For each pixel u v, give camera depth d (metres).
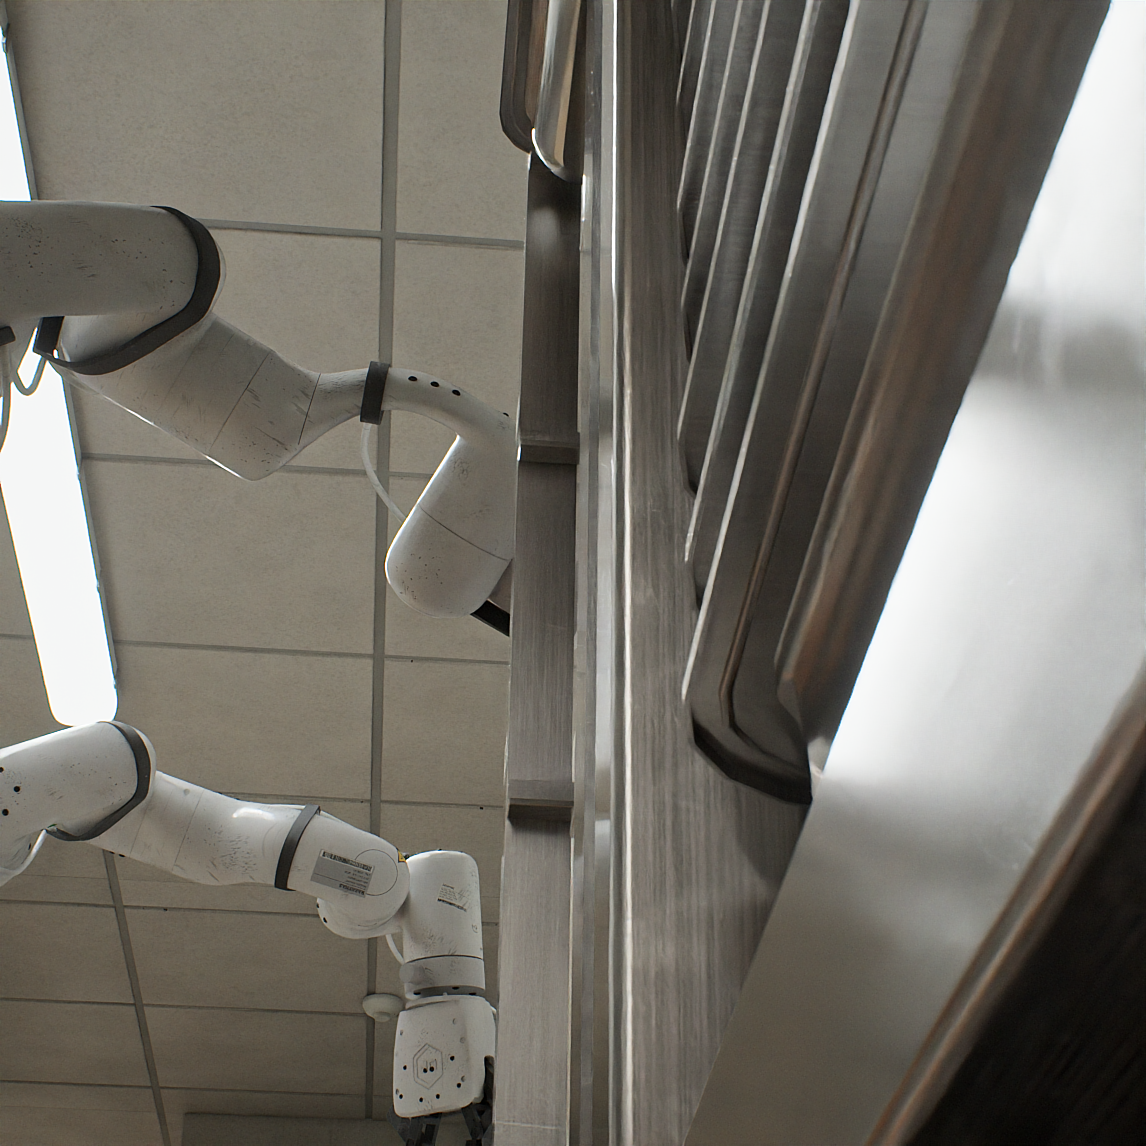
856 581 0.241
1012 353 0.115
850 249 0.211
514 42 0.965
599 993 0.319
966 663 0.121
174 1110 6.342
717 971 0.304
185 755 4.578
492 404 3.585
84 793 1.943
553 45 0.920
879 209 0.207
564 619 0.888
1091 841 0.101
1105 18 0.165
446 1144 6.376
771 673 0.278
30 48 2.948
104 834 2.019
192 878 2.044
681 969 0.303
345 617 4.127
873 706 0.145
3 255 1.310
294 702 4.393
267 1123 6.361
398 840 4.897
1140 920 0.108
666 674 0.329
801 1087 0.163
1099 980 0.114
